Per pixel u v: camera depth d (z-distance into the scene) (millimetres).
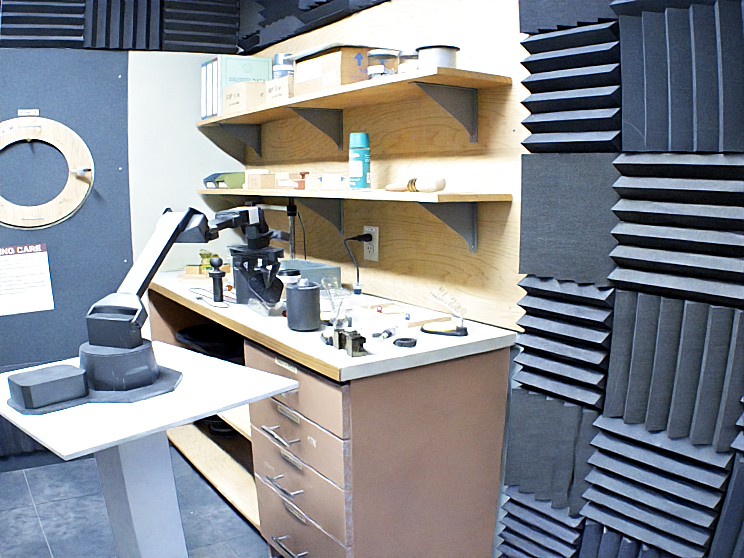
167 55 2262
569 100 1194
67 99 2090
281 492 1518
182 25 2246
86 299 2253
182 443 2335
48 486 2067
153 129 2289
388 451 1295
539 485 1373
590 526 1260
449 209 1452
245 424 1766
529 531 1419
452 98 1408
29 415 884
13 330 2114
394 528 1345
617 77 1114
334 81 1560
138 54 2200
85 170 2083
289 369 1381
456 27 1460
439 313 1575
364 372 1207
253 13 2292
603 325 1214
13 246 2074
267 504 1609
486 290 1500
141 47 2182
